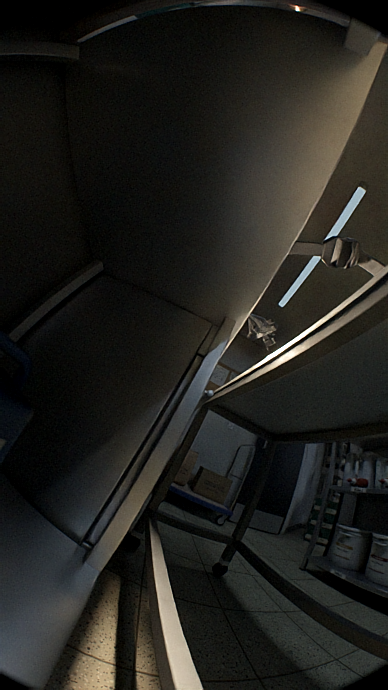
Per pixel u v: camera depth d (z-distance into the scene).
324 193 0.900
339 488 0.715
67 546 0.159
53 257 0.411
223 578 0.383
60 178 0.275
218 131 0.154
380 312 0.145
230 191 0.232
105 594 0.170
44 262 0.392
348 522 0.674
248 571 0.462
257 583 0.365
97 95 0.115
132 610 0.148
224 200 0.250
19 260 0.316
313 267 1.386
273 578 0.243
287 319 2.119
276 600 0.245
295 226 0.227
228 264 0.354
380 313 0.146
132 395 0.372
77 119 0.161
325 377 0.323
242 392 0.492
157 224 0.348
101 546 0.170
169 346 0.455
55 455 0.271
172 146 0.196
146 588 0.243
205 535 0.487
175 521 0.499
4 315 0.344
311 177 0.155
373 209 0.737
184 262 0.404
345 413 0.370
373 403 0.286
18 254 0.305
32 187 0.232
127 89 0.107
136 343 0.444
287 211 0.215
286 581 0.217
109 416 0.338
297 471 1.560
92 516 0.226
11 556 0.074
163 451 0.278
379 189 0.592
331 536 0.699
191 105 0.126
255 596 0.276
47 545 0.134
